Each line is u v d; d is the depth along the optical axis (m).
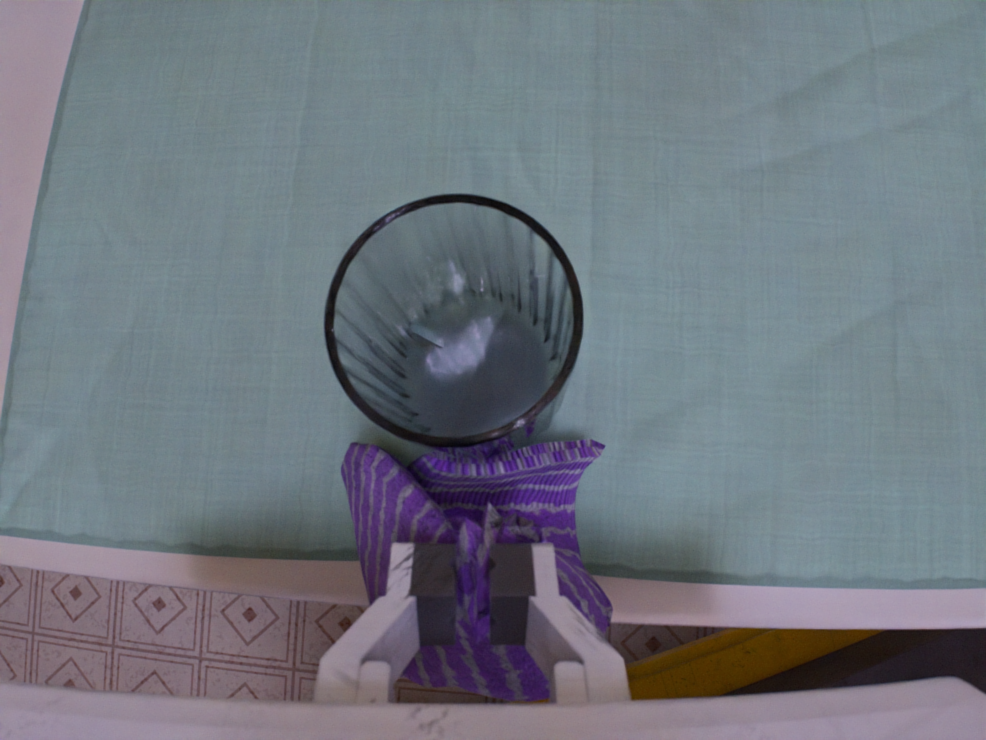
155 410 0.285
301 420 0.280
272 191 0.297
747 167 0.283
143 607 1.071
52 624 1.077
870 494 0.260
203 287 0.292
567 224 0.285
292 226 0.293
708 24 0.296
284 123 0.301
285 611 1.056
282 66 0.306
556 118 0.293
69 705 0.113
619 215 0.284
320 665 0.131
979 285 0.269
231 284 0.291
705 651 0.880
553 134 0.291
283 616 1.055
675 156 0.286
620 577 0.262
